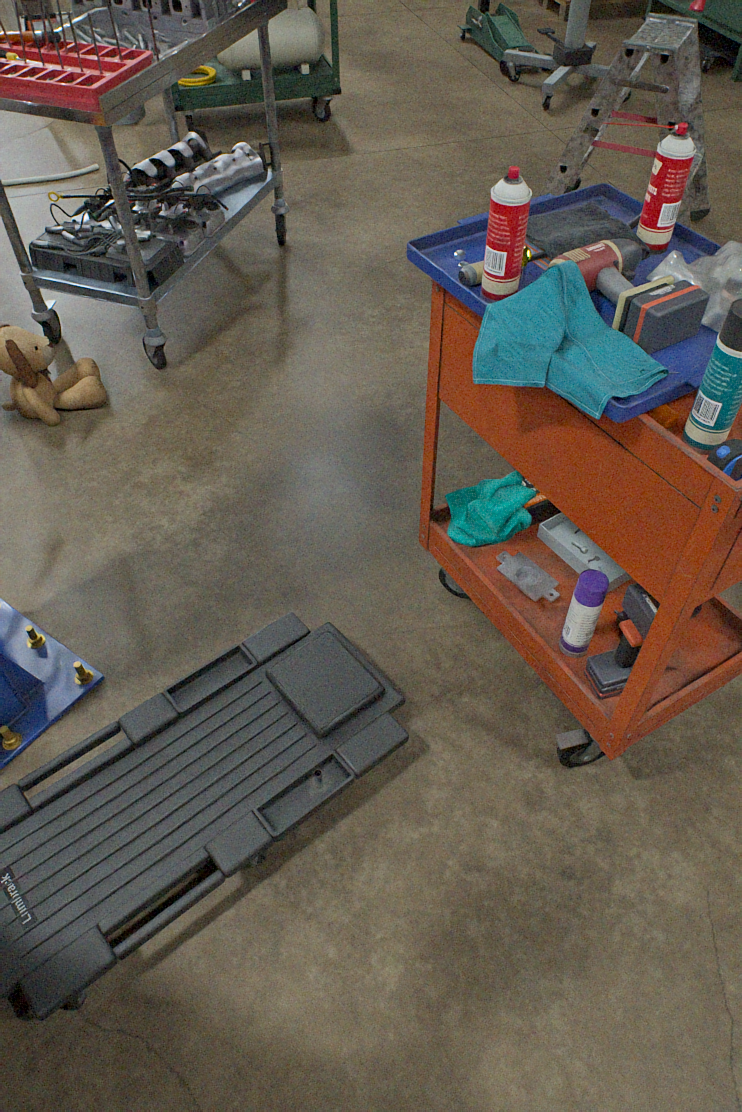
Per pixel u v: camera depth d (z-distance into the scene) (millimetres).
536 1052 1488
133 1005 1533
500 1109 1429
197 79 4093
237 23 2646
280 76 4225
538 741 1916
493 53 5153
